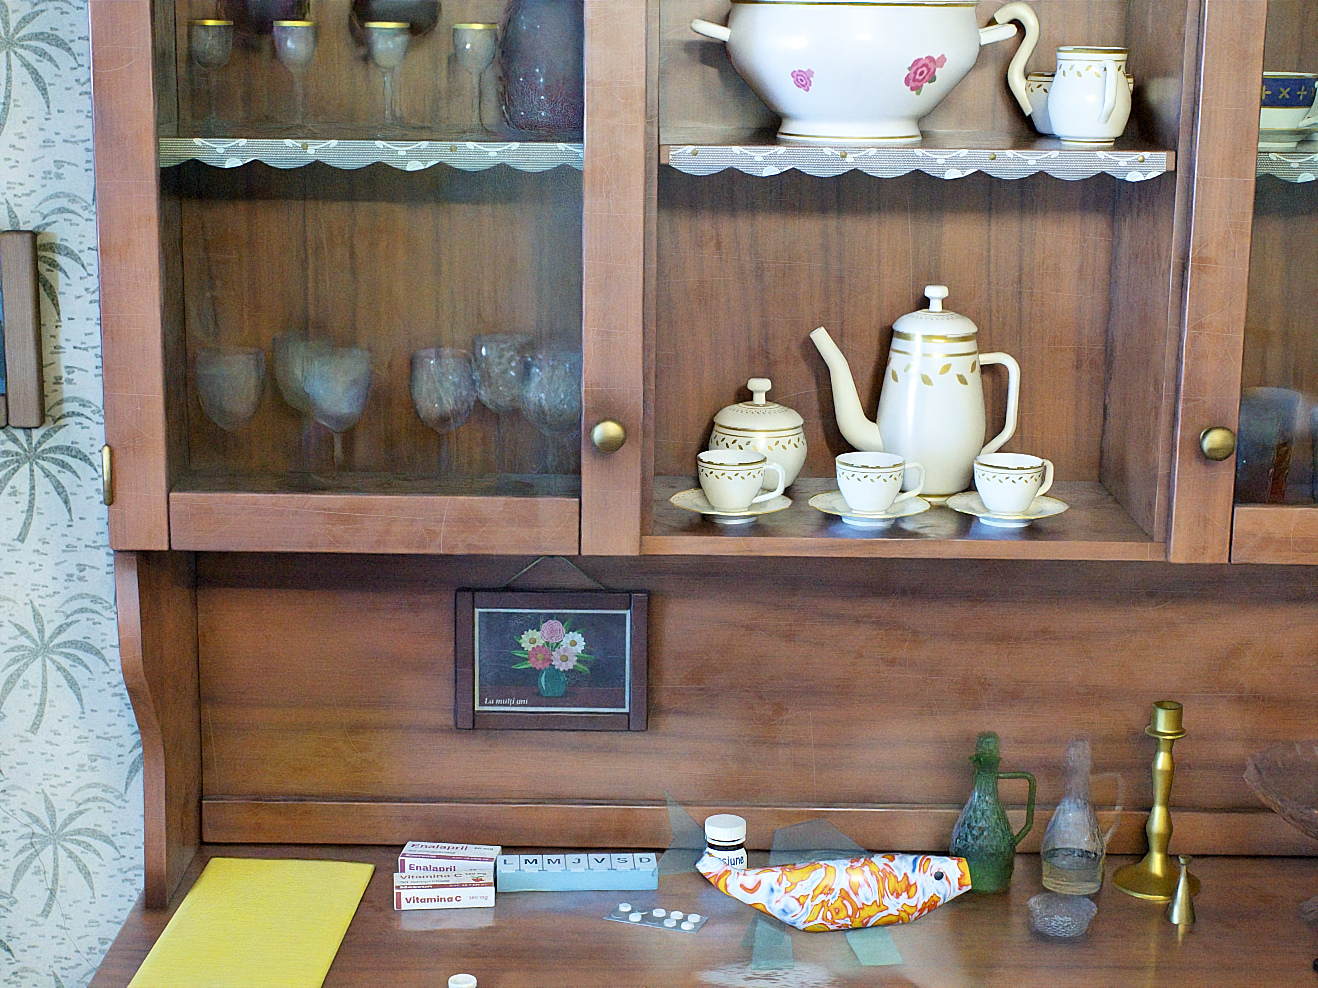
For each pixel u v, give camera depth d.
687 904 2.252
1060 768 2.392
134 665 2.109
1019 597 2.352
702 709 2.378
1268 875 2.347
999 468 2.107
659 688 2.373
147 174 1.980
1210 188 1.984
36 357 2.299
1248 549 2.055
